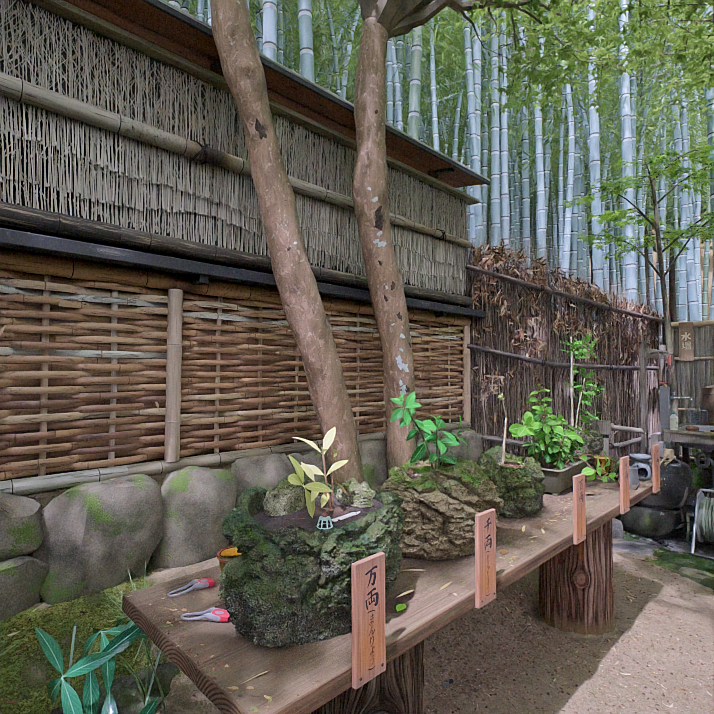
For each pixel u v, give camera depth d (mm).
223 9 2069
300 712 838
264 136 2180
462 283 4079
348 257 3153
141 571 1992
